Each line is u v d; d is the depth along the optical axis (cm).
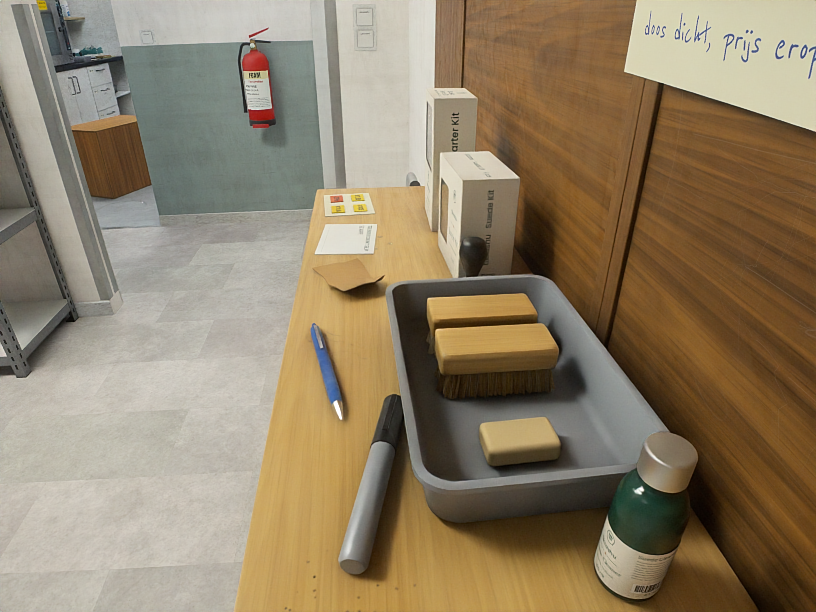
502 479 27.7
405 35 186.5
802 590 23.7
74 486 144.5
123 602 115.1
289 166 318.4
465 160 58.0
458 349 38.6
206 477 148.3
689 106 30.9
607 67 41.0
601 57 41.8
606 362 37.2
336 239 69.0
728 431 28.9
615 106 40.1
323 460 34.9
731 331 28.4
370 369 43.9
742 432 27.8
